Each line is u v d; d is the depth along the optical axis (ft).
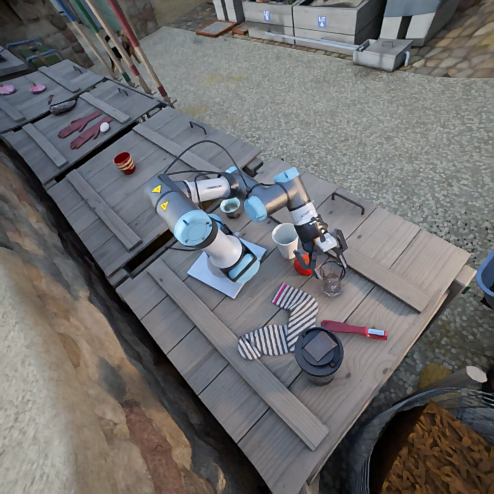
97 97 6.711
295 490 2.053
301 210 2.408
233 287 3.052
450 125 7.964
